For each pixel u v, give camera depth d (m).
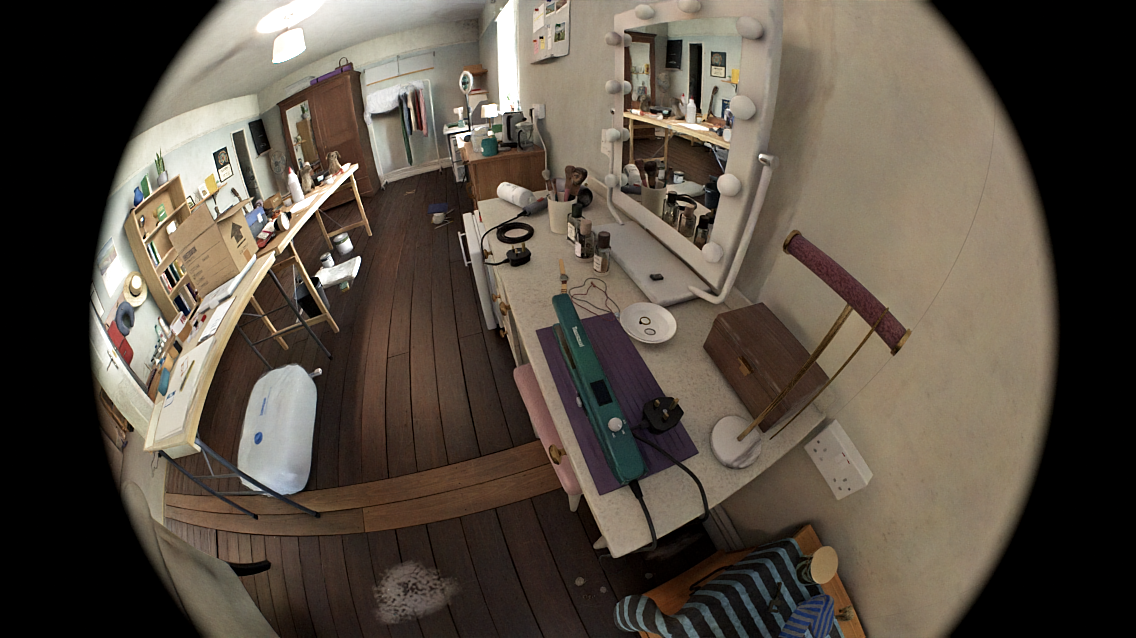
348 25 1.295
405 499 0.915
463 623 0.610
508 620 0.641
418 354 1.429
